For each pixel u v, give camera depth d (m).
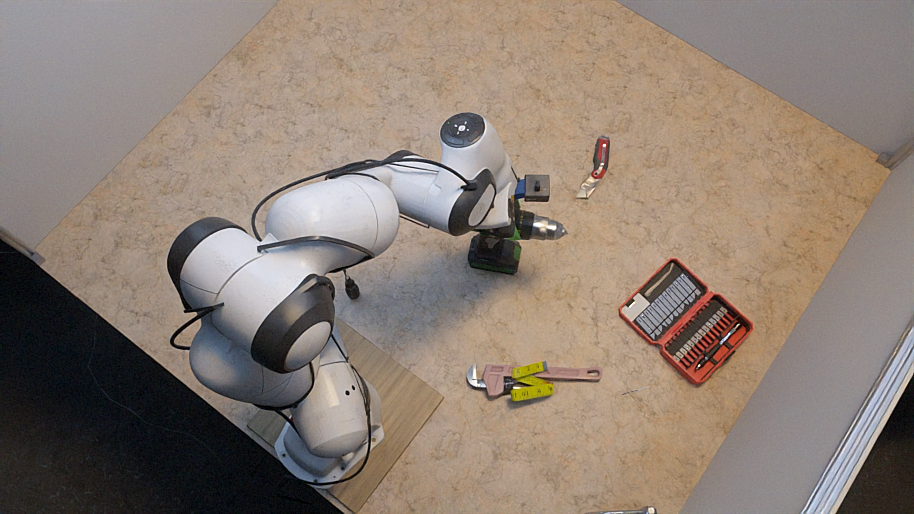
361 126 1.736
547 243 1.641
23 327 2.489
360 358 1.549
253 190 1.684
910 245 1.204
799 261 1.626
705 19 1.713
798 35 1.586
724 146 1.717
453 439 1.505
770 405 1.353
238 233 0.900
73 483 2.327
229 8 1.711
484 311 1.591
